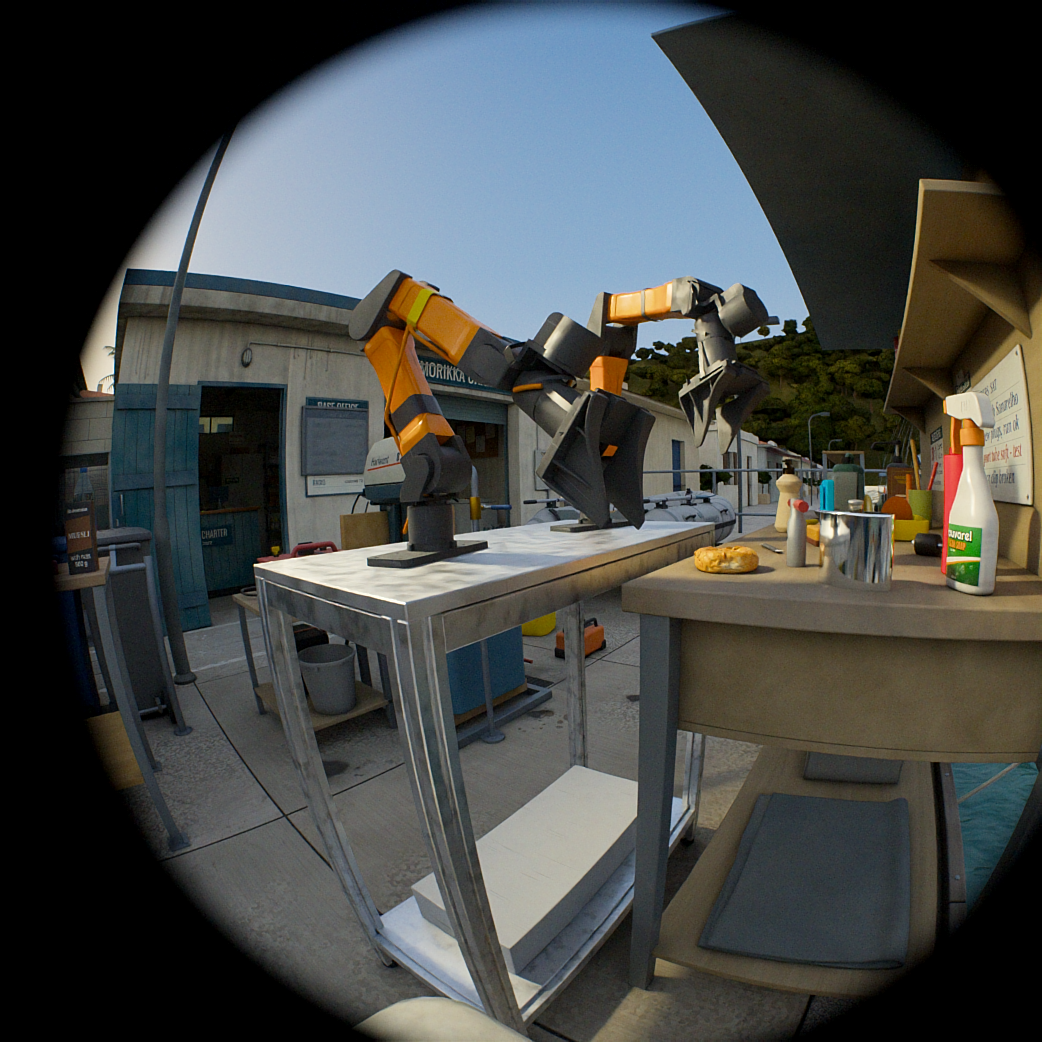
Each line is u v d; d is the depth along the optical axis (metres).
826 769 1.113
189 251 1.694
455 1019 0.204
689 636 0.584
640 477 0.500
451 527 0.626
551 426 0.497
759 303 0.619
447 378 5.283
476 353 0.527
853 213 0.801
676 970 0.686
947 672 0.408
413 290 0.574
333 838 0.606
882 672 0.453
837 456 3.122
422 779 0.398
